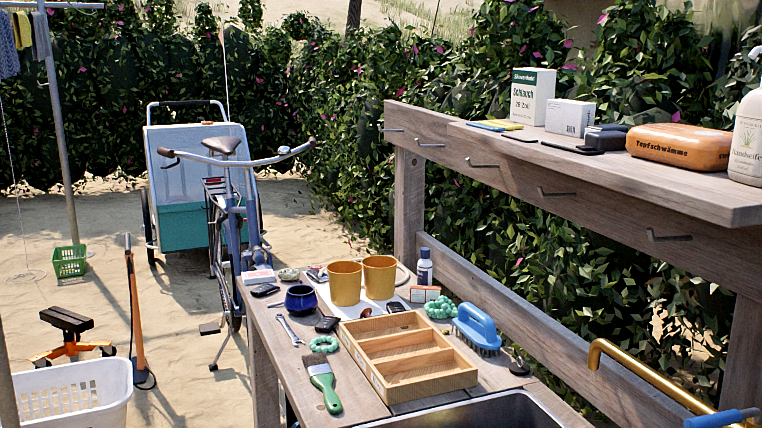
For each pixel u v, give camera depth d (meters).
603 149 0.988
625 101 2.392
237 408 2.730
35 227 5.145
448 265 1.761
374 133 4.170
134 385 2.834
